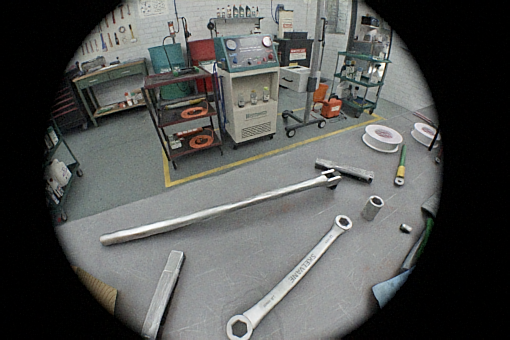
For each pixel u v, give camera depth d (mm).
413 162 379
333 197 321
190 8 2867
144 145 2236
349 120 2458
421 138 439
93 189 1641
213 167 1807
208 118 2749
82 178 1786
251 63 1475
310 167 389
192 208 321
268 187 350
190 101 1837
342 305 188
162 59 2687
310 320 180
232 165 1814
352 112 2669
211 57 2957
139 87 3304
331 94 2802
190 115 1629
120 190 1616
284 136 2200
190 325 183
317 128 2314
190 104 1852
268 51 1530
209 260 246
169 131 2490
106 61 2800
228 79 1516
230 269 235
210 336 173
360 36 4573
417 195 303
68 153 2245
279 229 279
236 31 3411
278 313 190
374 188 329
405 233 248
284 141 2111
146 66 3066
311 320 180
